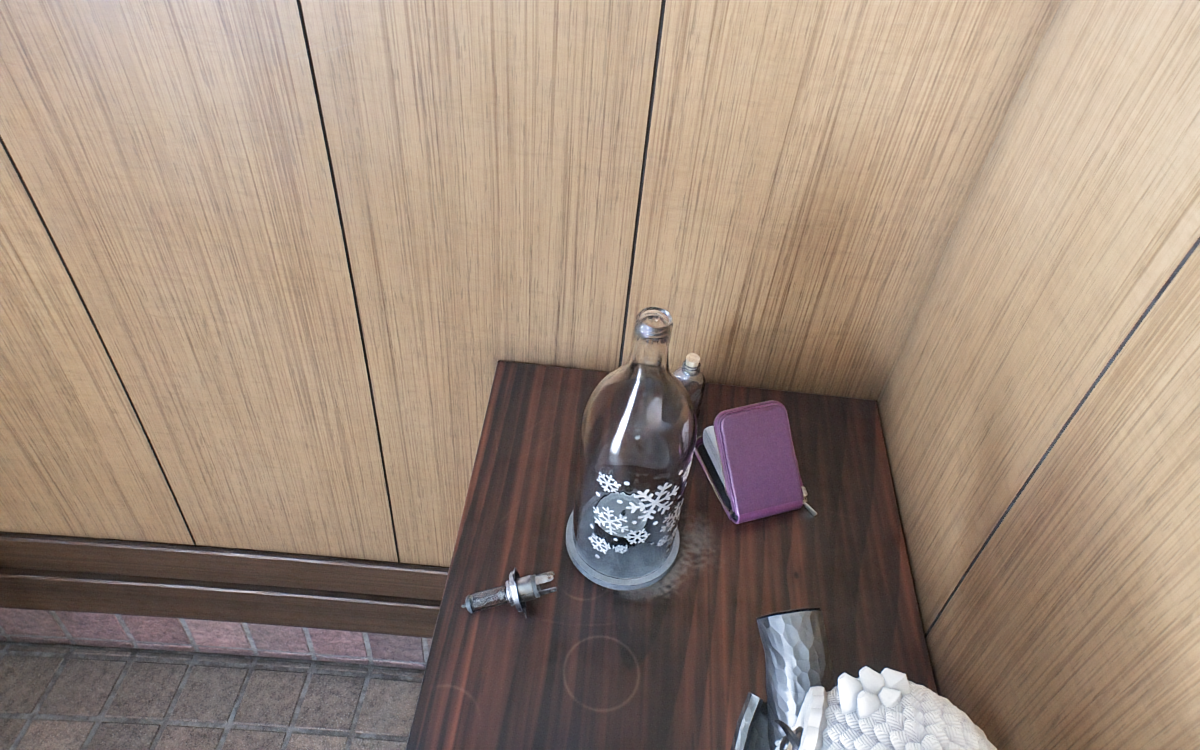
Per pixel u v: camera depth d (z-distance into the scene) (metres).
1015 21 0.778
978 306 0.841
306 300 1.064
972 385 0.834
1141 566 0.571
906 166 0.877
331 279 1.037
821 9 0.779
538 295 1.028
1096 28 0.703
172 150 0.934
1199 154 0.564
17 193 0.991
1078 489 0.645
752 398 1.089
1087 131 0.692
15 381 1.207
